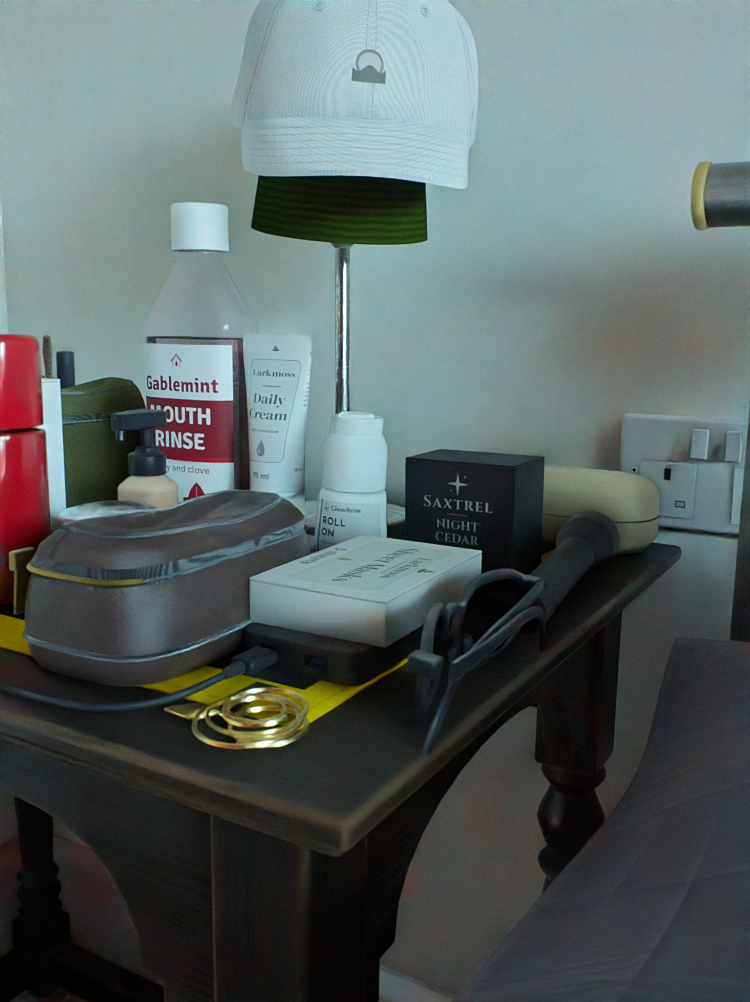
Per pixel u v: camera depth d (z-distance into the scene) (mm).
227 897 382
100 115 974
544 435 784
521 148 757
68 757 380
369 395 863
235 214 907
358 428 567
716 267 697
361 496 572
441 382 824
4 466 522
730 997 249
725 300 697
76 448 716
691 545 737
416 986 929
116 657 408
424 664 357
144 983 1033
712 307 702
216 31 887
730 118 676
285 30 598
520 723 836
